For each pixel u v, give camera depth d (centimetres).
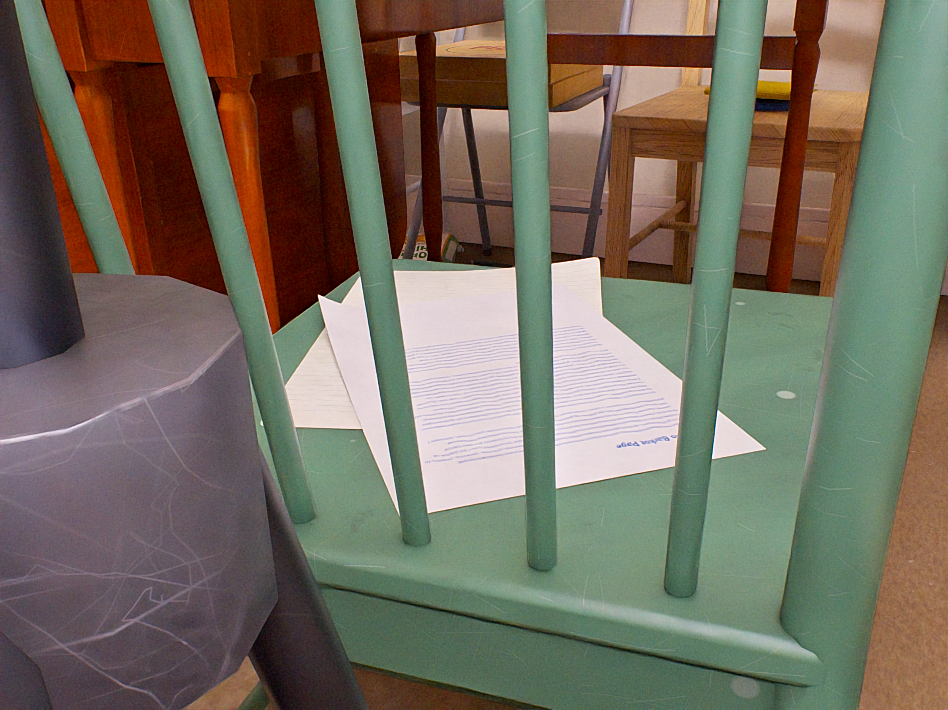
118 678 14.8
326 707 21.9
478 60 169.1
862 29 192.5
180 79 33.3
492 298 74.2
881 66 26.1
